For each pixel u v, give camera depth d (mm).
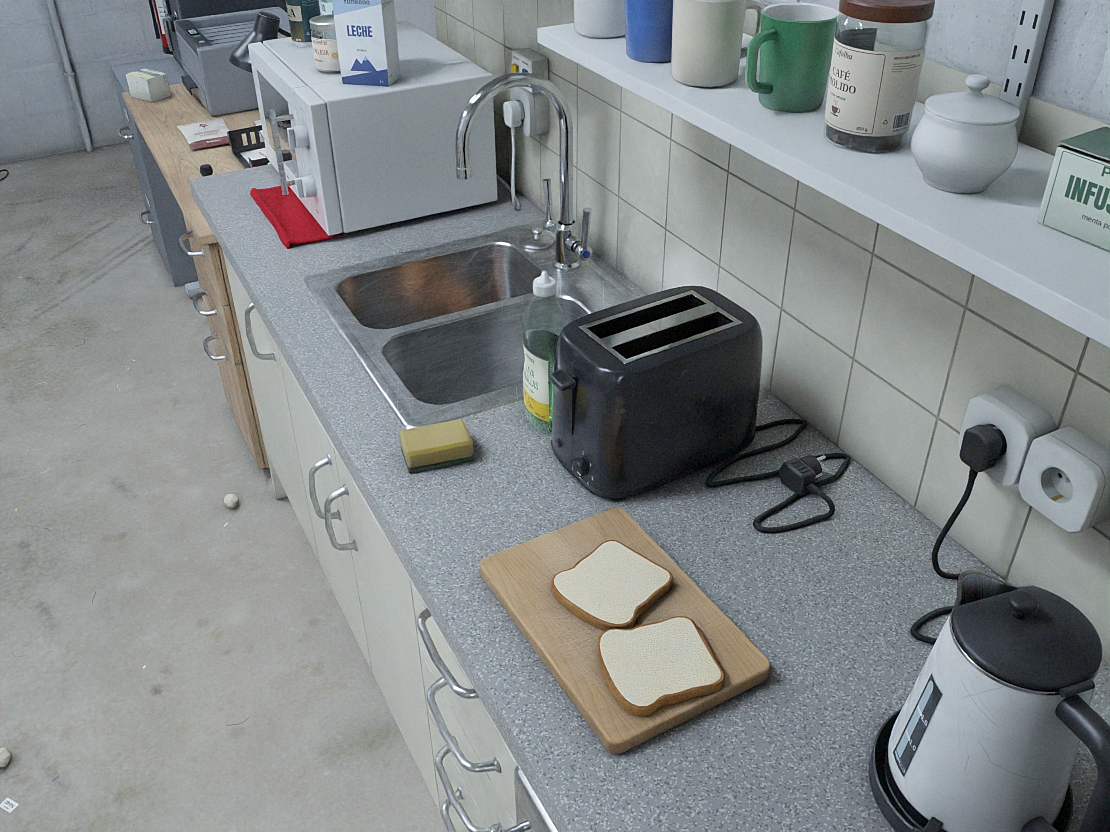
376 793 1985
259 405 2496
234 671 2239
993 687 796
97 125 4893
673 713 1002
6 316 3563
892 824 914
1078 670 786
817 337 1367
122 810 1954
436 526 1263
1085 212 785
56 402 3115
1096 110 917
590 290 1759
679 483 1329
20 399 3130
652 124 1587
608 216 1800
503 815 1332
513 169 1960
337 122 1813
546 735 1006
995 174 855
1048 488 1040
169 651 2287
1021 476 1056
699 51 1093
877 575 1185
